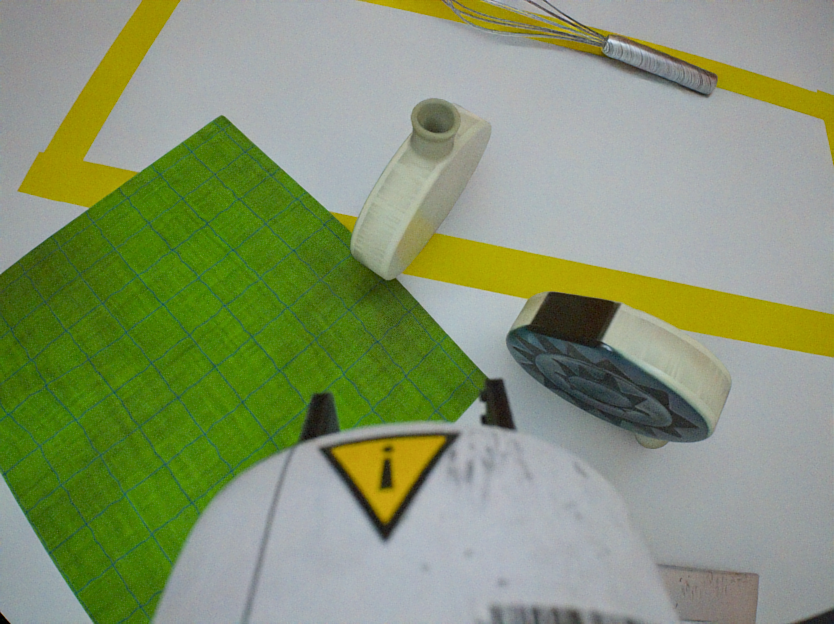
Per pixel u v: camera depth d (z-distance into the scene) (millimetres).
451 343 332
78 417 287
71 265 327
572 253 371
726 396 232
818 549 295
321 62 423
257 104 399
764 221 401
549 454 72
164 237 343
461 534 55
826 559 292
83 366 297
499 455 68
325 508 60
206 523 67
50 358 299
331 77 417
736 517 302
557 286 358
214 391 304
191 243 343
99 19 423
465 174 336
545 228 377
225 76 407
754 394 338
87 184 354
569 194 392
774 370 347
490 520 57
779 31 511
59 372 291
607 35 443
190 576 58
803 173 429
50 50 404
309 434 93
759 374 345
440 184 283
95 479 274
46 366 295
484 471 65
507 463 67
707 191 408
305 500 62
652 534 294
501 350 335
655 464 313
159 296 325
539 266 363
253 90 404
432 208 301
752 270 381
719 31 497
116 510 269
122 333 312
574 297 262
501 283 355
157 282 329
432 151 262
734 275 377
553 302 269
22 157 358
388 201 271
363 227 279
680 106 445
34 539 255
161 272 332
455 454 67
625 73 454
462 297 348
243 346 318
